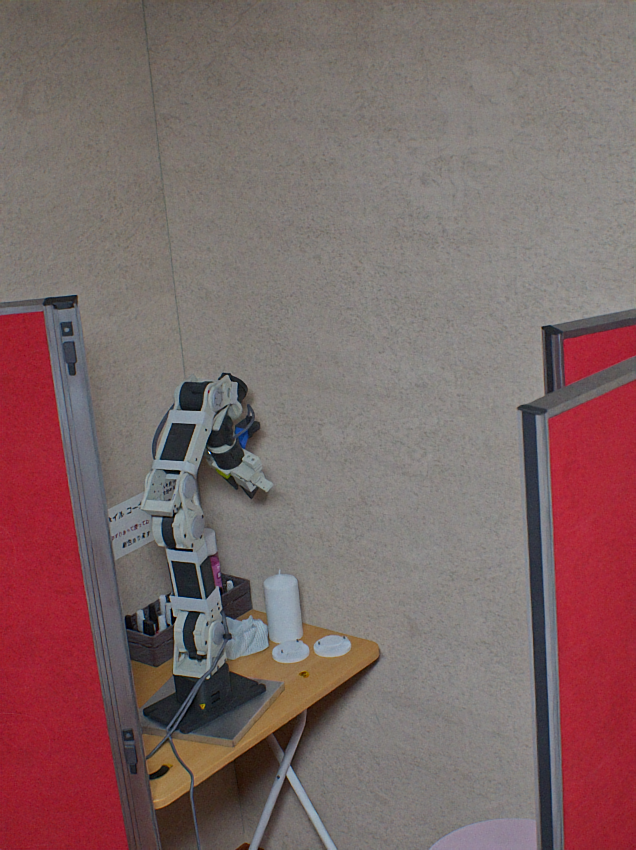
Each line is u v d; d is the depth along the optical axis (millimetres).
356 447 3329
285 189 3225
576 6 2725
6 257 3108
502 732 3342
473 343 3078
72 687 2760
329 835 3756
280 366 3381
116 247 3337
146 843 2869
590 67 2748
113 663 2749
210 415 3116
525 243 2940
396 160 3047
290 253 3269
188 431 3080
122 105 3290
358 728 3585
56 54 3128
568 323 2217
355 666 3359
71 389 2589
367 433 3300
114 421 3404
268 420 3448
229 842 3898
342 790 3680
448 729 3428
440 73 2928
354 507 3384
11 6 3019
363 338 3229
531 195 2900
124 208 3338
